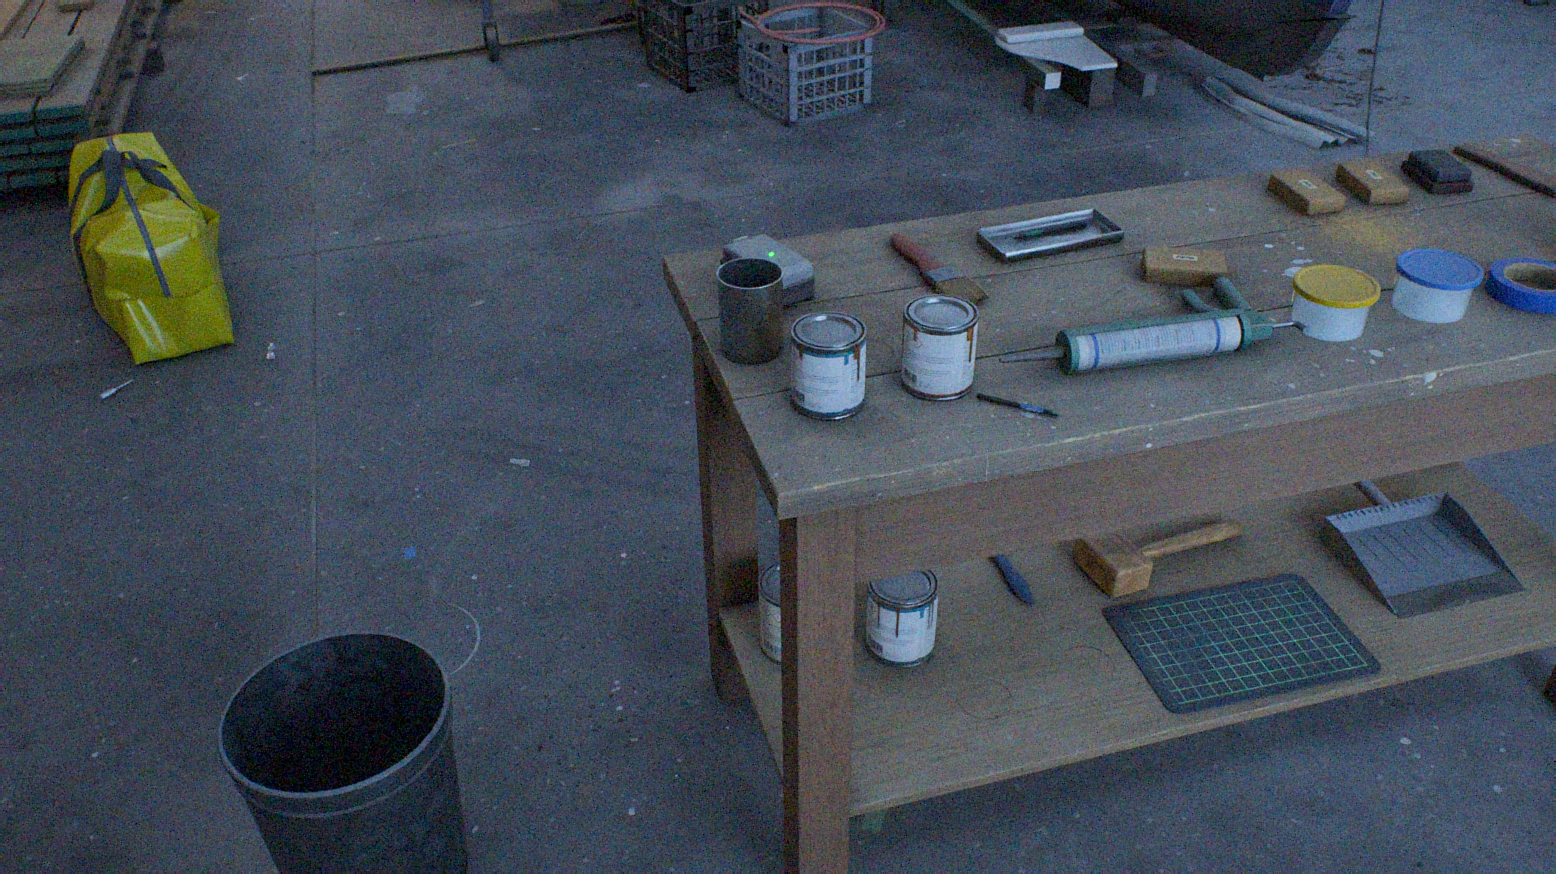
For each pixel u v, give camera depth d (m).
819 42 4.346
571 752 2.223
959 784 1.882
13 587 2.593
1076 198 2.063
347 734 2.032
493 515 2.760
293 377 3.222
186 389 3.184
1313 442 1.697
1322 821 2.084
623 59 5.109
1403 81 4.791
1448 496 2.332
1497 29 5.257
